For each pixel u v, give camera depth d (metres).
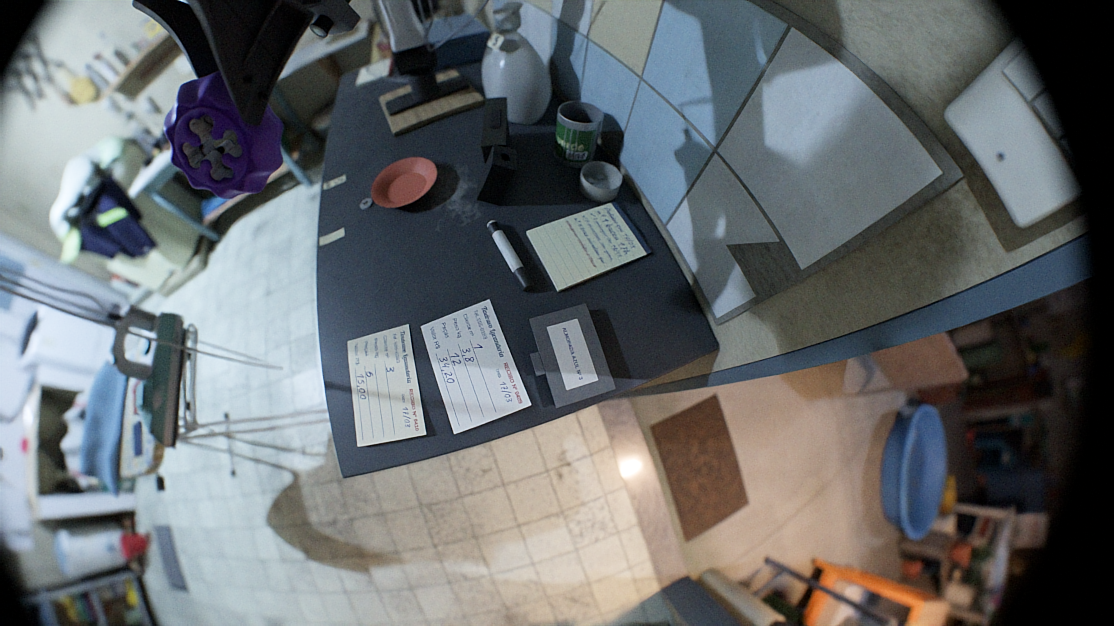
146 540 0.775
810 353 0.200
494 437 0.317
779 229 0.198
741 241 0.252
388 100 0.521
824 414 1.074
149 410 0.263
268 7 0.067
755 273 0.246
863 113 0.084
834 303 0.165
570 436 1.126
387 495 1.053
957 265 0.057
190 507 0.940
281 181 1.693
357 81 0.586
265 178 0.149
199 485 0.996
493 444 1.123
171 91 0.730
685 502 1.006
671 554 0.937
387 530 1.001
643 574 0.917
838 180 0.125
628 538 0.978
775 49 0.117
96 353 0.849
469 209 0.416
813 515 0.906
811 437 1.044
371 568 0.937
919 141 0.056
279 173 1.414
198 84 0.076
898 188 0.083
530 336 0.353
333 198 0.441
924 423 0.858
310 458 1.094
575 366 0.324
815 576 0.776
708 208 0.281
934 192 0.059
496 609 0.887
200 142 0.098
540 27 0.429
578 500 1.042
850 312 0.150
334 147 0.494
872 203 0.105
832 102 0.101
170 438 0.295
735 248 0.264
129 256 0.927
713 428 1.100
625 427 1.129
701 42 0.174
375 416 0.322
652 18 0.205
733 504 0.981
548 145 0.460
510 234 0.400
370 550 0.967
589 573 0.935
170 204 1.043
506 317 0.361
